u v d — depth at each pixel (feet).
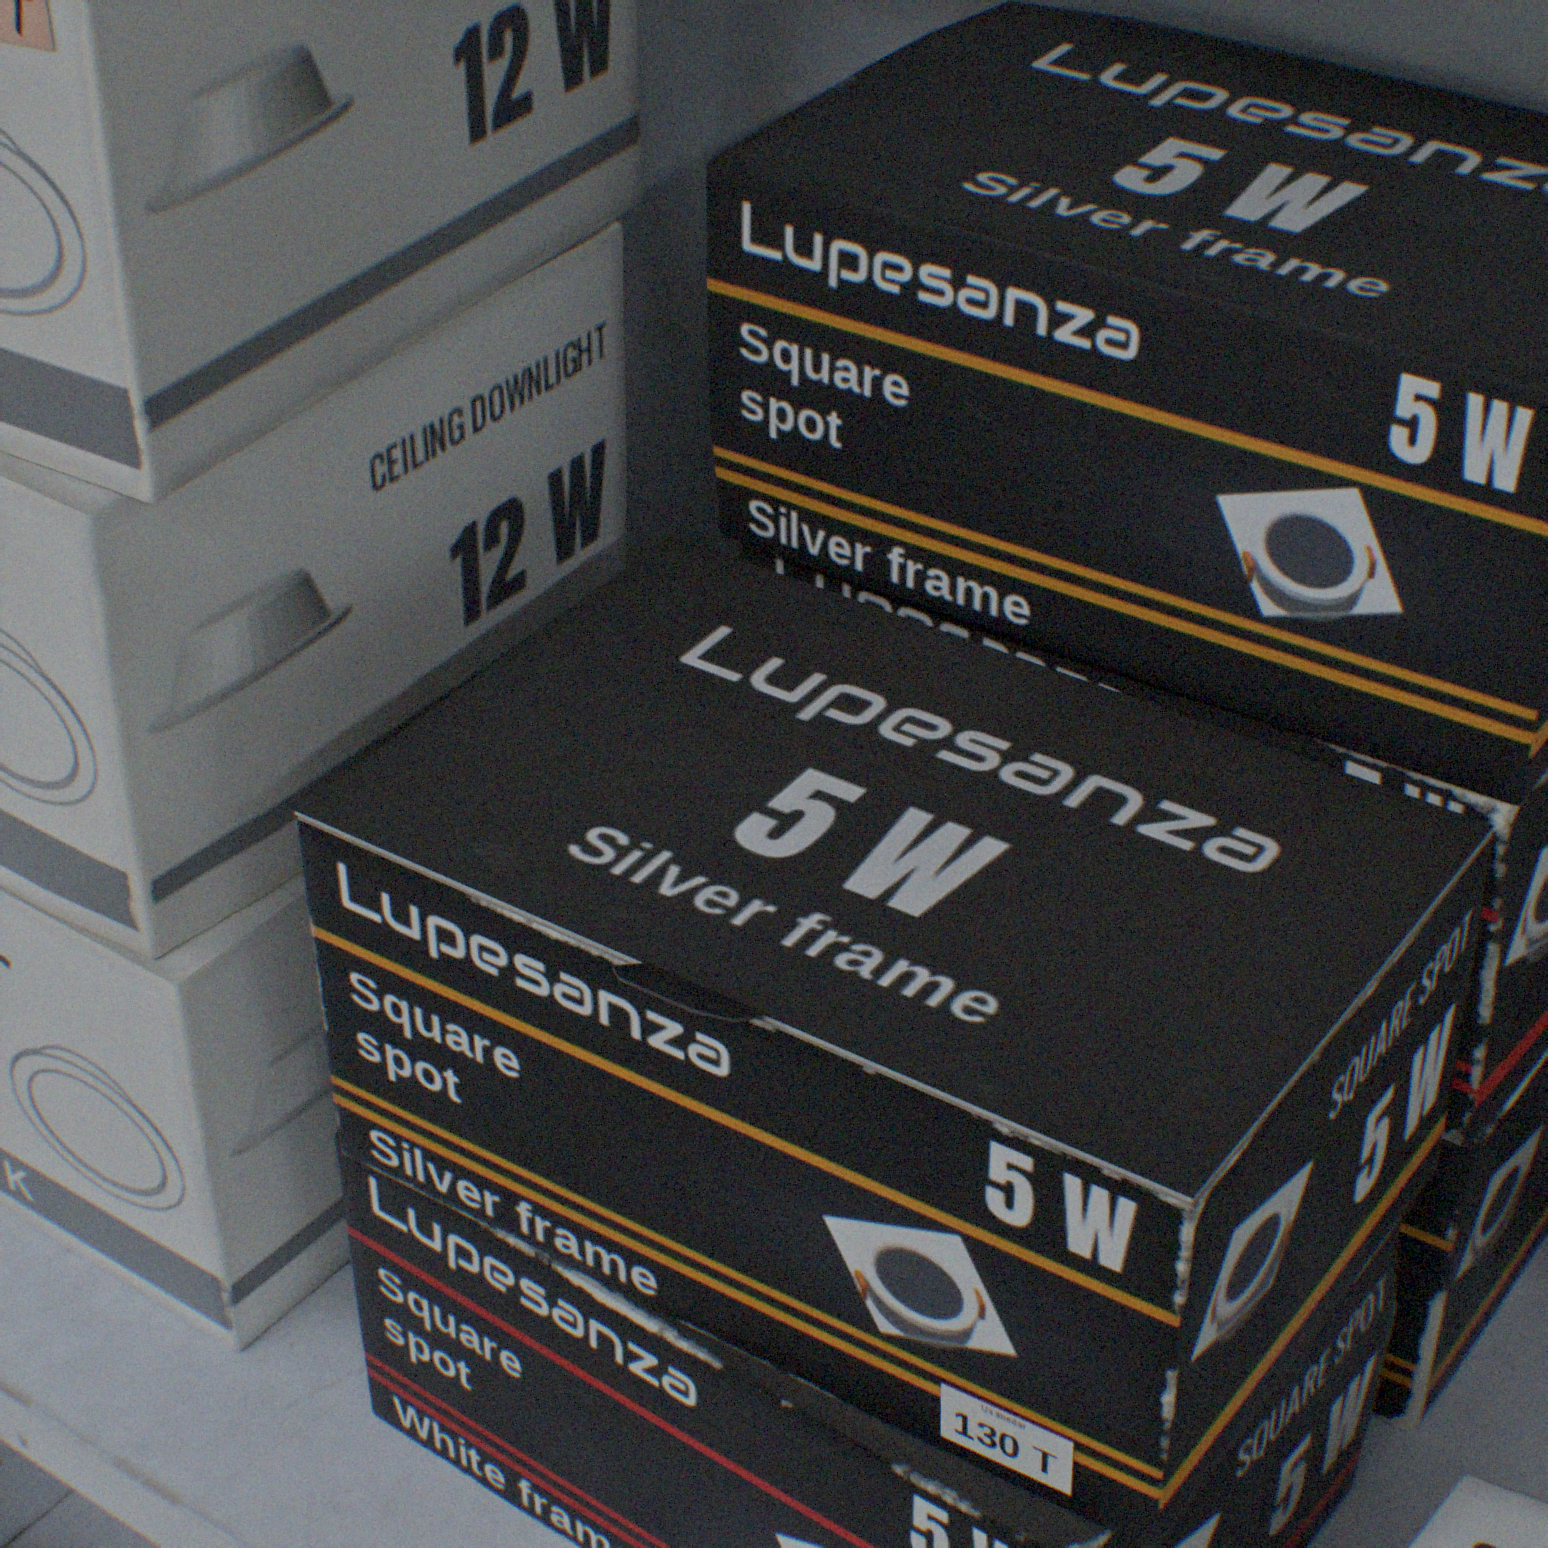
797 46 1.897
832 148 1.531
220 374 1.442
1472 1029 1.526
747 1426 1.467
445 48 1.505
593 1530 1.623
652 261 2.070
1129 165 1.518
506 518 1.701
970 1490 1.389
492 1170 1.506
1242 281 1.410
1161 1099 1.270
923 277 1.476
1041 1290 1.304
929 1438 1.406
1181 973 1.339
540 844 1.425
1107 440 1.462
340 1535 1.656
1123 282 1.419
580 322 1.690
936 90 1.595
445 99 1.519
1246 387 1.405
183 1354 1.772
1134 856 1.410
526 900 1.389
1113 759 1.475
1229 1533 1.492
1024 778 1.463
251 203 1.419
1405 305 1.383
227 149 1.391
